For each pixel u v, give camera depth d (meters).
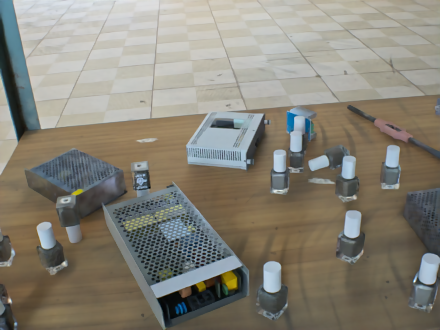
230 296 0.597
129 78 1.926
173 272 0.598
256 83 1.799
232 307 0.597
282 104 1.620
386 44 2.148
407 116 1.039
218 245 0.639
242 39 2.313
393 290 0.603
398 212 0.744
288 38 2.291
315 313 0.580
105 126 1.077
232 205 0.789
